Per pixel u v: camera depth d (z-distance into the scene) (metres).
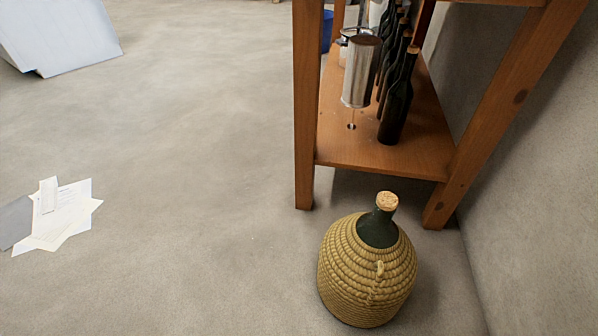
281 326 0.714
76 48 1.801
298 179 0.885
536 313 0.565
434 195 0.876
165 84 1.700
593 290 0.454
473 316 0.739
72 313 0.729
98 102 1.529
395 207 0.516
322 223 0.953
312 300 0.763
